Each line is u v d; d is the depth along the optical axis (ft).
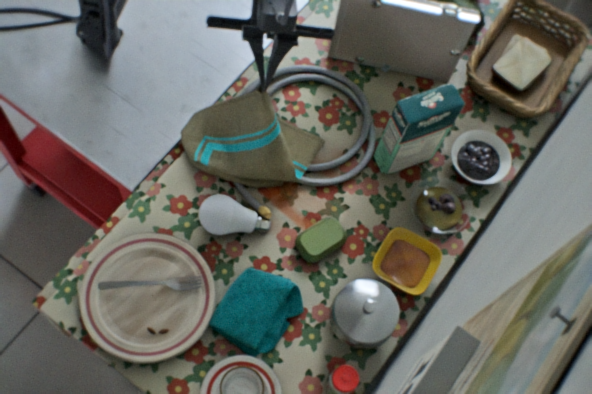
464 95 4.099
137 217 3.690
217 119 3.859
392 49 3.960
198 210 3.730
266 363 3.485
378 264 3.654
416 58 3.987
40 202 6.229
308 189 3.820
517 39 4.175
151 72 4.203
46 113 4.058
